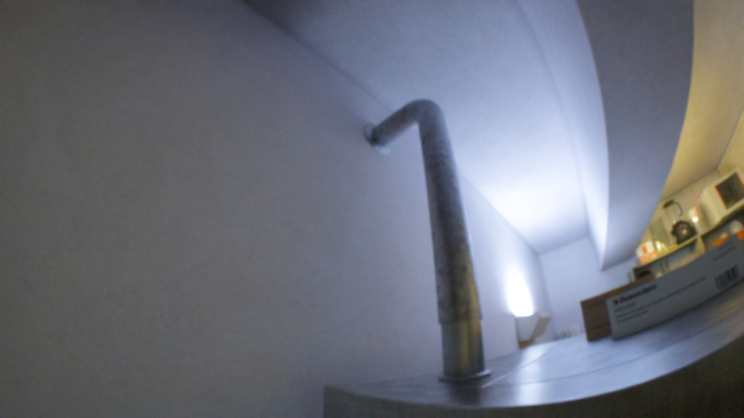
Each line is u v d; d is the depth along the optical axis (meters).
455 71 0.870
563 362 0.274
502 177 1.420
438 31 0.735
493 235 1.449
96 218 0.200
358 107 0.852
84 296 0.152
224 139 0.426
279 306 0.393
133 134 0.276
